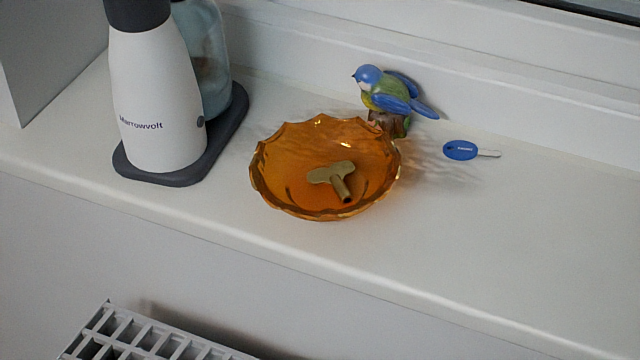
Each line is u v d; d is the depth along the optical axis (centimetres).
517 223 84.3
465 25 87.8
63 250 104.6
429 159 89.7
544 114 87.3
